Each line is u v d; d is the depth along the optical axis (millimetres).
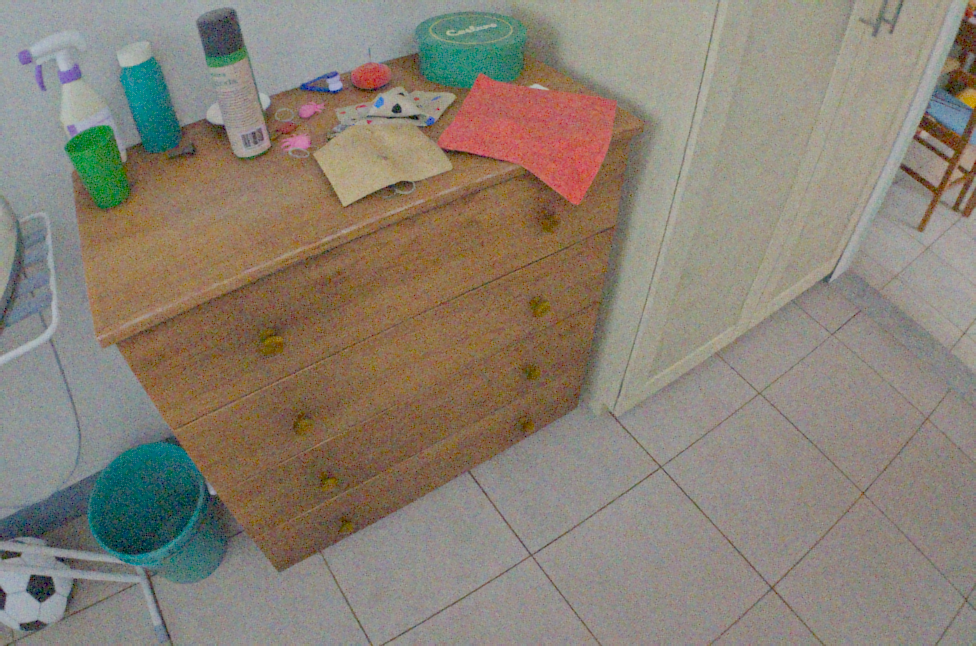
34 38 683
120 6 733
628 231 1129
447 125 881
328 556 1295
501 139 825
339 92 966
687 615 1195
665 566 1274
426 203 760
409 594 1240
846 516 1329
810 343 1712
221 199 765
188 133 893
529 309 1074
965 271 1955
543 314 1048
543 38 1084
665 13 817
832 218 1519
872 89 1166
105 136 742
